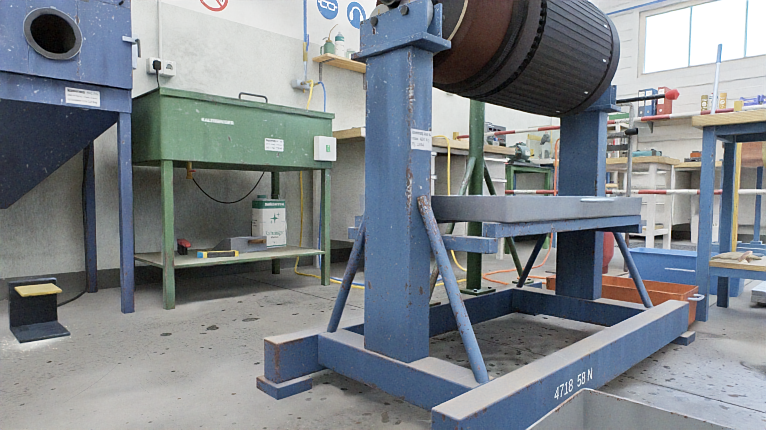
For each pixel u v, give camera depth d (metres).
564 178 1.725
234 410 1.092
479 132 1.750
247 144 2.230
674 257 2.541
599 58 1.366
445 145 3.130
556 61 1.239
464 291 1.767
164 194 1.998
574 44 1.255
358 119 3.581
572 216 1.176
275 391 1.151
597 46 1.345
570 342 1.624
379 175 1.066
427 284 1.056
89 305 2.100
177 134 2.010
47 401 1.131
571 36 1.235
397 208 1.029
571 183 1.707
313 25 3.268
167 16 2.615
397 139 1.023
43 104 1.746
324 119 2.524
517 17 1.076
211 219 2.839
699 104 5.544
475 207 1.029
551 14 1.154
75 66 1.783
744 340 1.663
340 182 3.027
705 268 1.898
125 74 1.900
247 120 2.225
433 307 1.560
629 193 3.065
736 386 1.256
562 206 1.132
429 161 1.042
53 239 2.305
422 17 0.972
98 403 1.123
